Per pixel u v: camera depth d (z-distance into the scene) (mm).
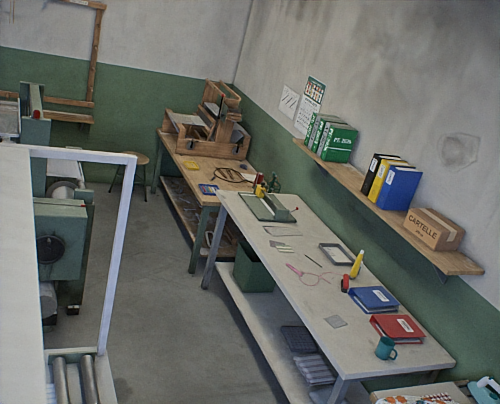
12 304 1068
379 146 3532
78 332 3643
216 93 5528
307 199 4321
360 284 3361
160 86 5530
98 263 4433
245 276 4077
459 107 2930
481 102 2798
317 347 3681
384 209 3149
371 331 2921
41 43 4920
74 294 3741
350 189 3364
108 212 5255
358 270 3375
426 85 3165
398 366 2700
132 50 5250
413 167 3172
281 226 3833
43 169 3226
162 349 3700
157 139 5804
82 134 5474
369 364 2656
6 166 1603
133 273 4430
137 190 5862
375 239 3528
